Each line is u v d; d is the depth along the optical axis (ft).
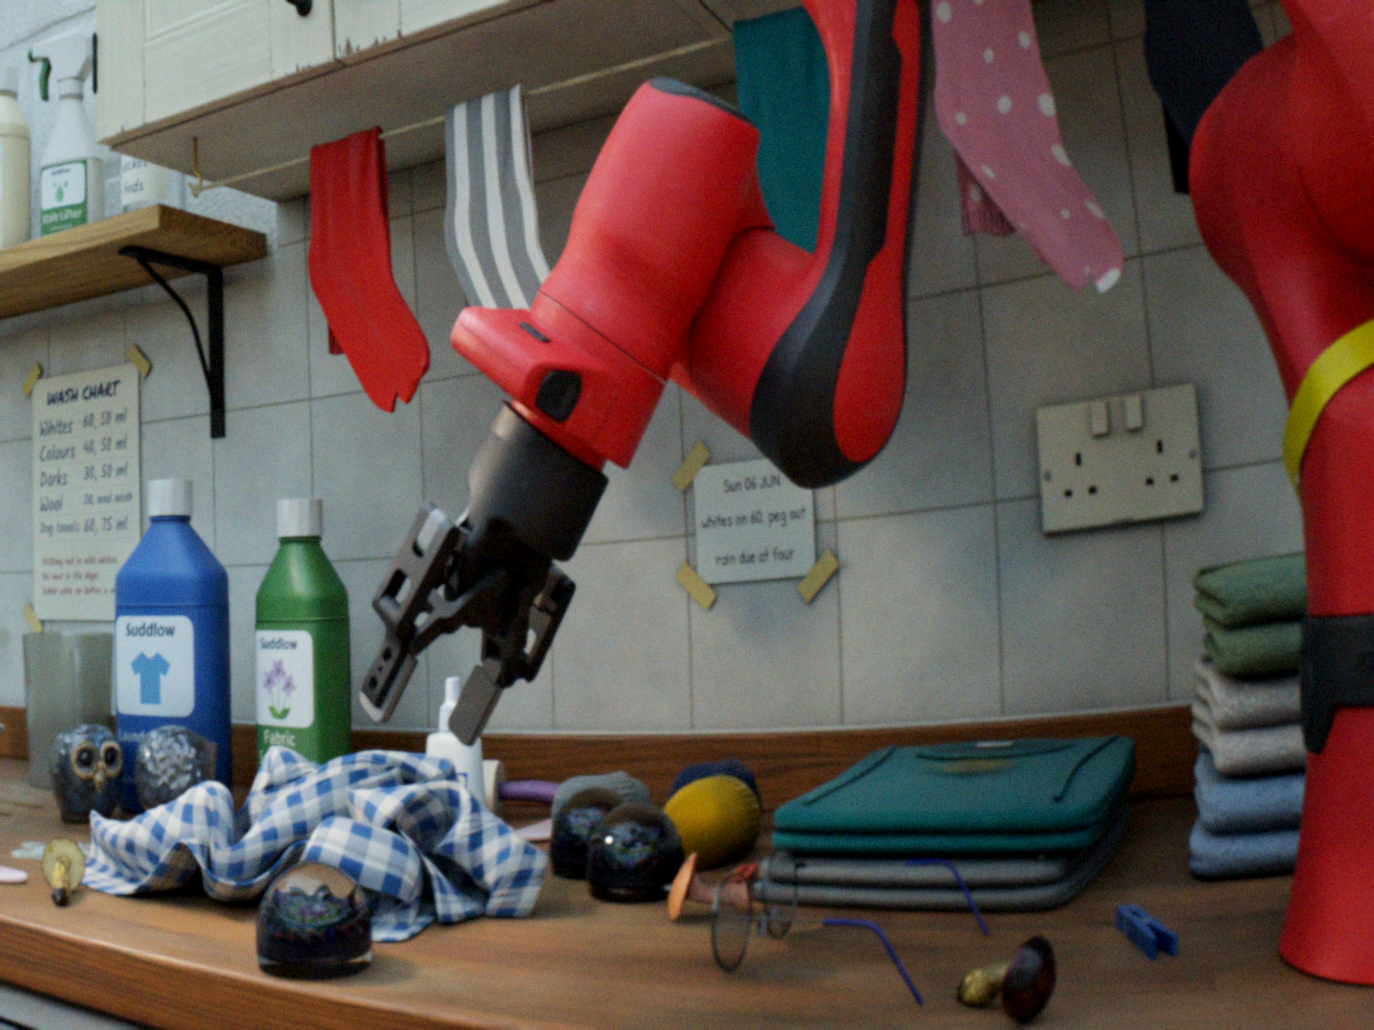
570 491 2.335
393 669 2.390
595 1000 2.159
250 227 5.362
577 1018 2.078
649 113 2.314
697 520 3.881
